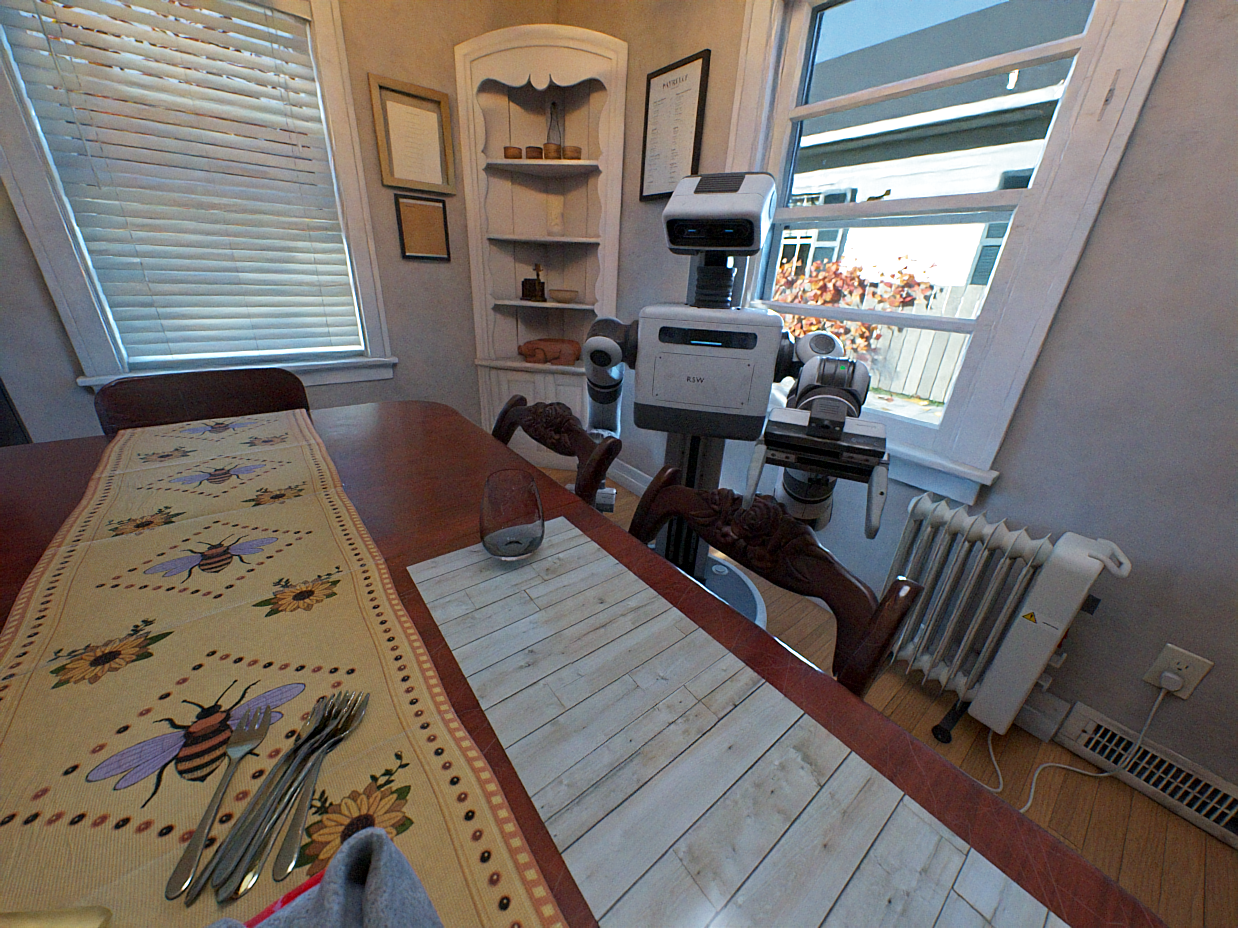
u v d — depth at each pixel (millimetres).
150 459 830
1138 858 967
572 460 2668
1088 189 951
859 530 1518
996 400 1145
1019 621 1025
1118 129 898
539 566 586
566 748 365
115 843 294
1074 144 953
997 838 321
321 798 324
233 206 1742
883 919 276
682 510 667
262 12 1640
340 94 1789
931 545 1238
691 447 1207
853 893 287
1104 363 996
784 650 475
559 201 2433
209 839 298
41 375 1574
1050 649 990
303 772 331
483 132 2087
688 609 527
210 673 415
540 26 1882
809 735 386
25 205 1423
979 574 1103
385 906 216
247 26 1617
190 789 325
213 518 656
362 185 1923
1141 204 910
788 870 297
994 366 1134
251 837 290
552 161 2087
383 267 2094
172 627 463
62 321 1547
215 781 331
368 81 1827
